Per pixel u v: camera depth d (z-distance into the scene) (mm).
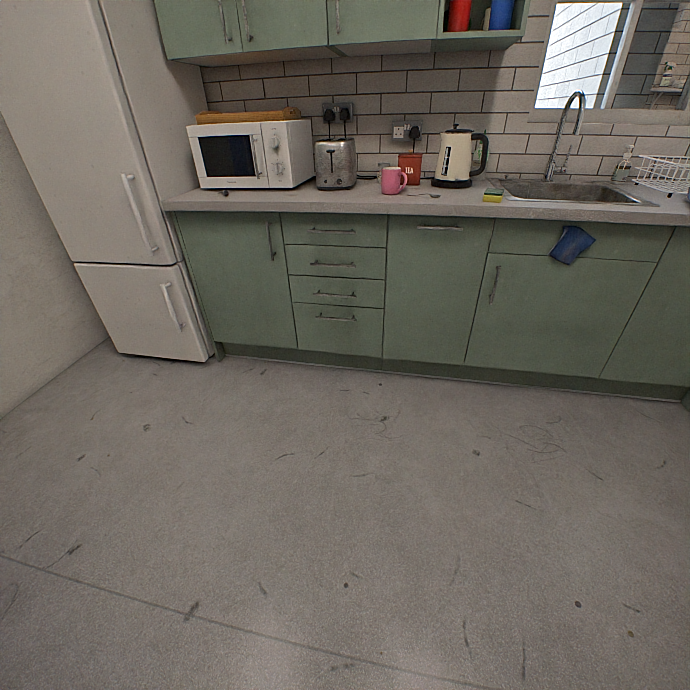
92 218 1471
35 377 1759
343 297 1535
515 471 1306
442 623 915
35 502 1236
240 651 874
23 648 869
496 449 1394
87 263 1638
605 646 851
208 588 1001
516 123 1494
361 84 1524
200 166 1478
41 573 1031
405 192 1380
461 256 1323
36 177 1404
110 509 1214
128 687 810
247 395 1707
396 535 1121
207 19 1228
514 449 1391
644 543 1061
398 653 864
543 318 1403
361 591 988
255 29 1221
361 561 1057
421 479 1292
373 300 1514
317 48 1257
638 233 1148
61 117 1235
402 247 1349
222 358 1961
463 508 1191
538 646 861
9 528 1151
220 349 1931
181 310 1682
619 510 1157
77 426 1554
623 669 809
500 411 1569
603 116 1531
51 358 1837
